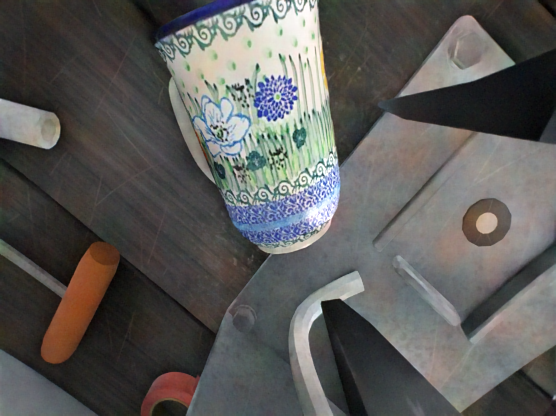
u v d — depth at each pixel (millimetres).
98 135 263
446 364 280
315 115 175
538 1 210
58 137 264
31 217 291
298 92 165
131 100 252
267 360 283
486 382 281
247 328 282
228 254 281
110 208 280
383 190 244
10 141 273
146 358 322
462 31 209
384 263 261
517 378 283
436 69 218
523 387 285
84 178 275
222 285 290
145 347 318
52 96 258
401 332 277
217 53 152
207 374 233
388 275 263
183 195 270
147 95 250
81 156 270
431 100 93
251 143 168
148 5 232
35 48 249
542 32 212
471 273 255
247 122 164
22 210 290
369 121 238
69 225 289
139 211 278
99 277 271
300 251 266
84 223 287
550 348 272
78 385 341
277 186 177
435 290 257
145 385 332
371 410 111
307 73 167
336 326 134
